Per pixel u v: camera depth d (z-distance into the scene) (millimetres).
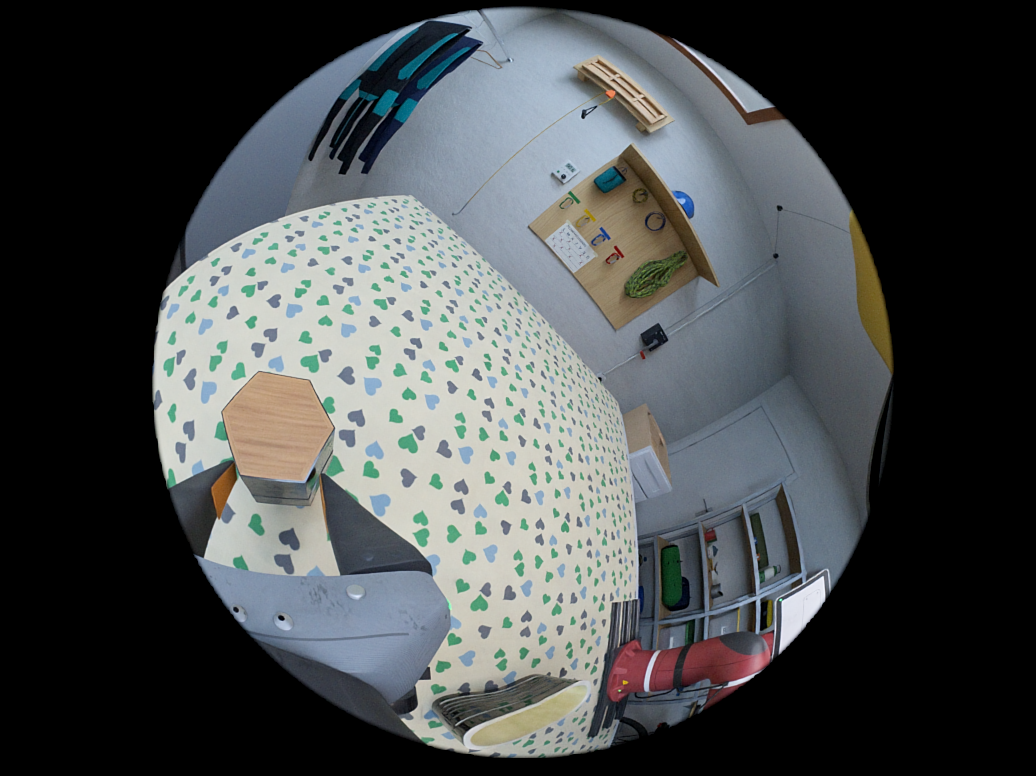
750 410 1781
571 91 662
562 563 380
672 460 2294
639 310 1576
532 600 289
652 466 1357
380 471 251
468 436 386
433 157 1070
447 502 298
